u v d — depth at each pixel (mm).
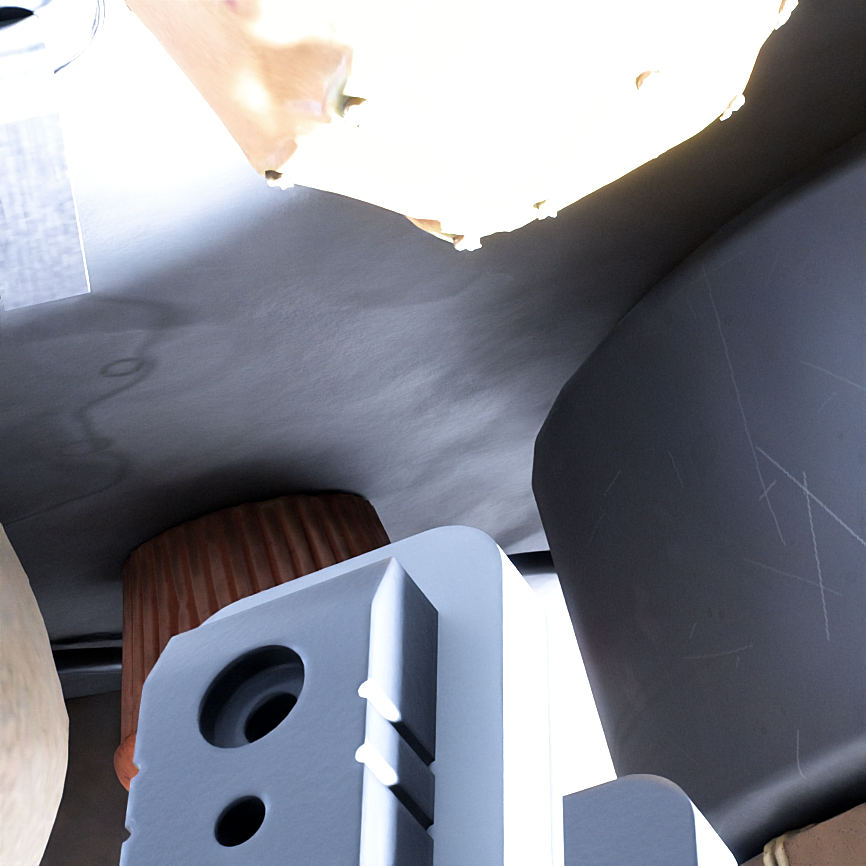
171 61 331
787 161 421
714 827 409
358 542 523
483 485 553
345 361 456
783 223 380
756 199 434
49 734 433
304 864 121
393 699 129
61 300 396
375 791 123
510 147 236
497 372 484
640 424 411
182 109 345
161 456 478
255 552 513
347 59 223
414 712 131
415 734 130
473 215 252
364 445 505
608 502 426
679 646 408
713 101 252
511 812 127
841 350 371
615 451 420
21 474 467
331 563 515
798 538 379
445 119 229
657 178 413
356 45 222
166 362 433
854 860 379
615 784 158
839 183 373
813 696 377
